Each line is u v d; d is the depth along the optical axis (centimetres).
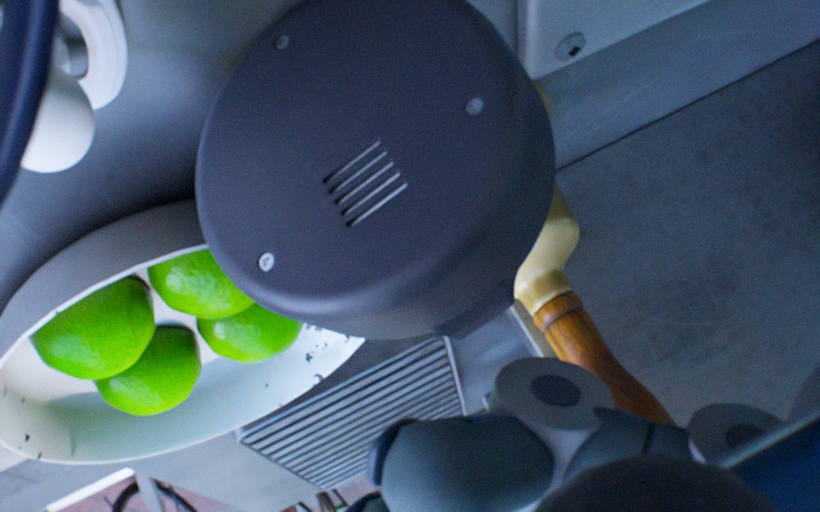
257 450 39.5
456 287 16.1
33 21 6.4
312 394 36.7
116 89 16.9
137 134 19.8
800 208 30.5
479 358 51.2
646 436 13.9
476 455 13.3
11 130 7.1
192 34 17.9
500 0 22.0
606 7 22.8
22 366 25.5
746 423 14.2
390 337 18.0
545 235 24.0
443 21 16.4
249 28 18.6
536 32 22.5
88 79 16.3
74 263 20.4
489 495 13.2
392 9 17.1
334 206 16.4
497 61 15.6
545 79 26.6
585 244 31.4
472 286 16.5
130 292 23.9
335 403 38.5
